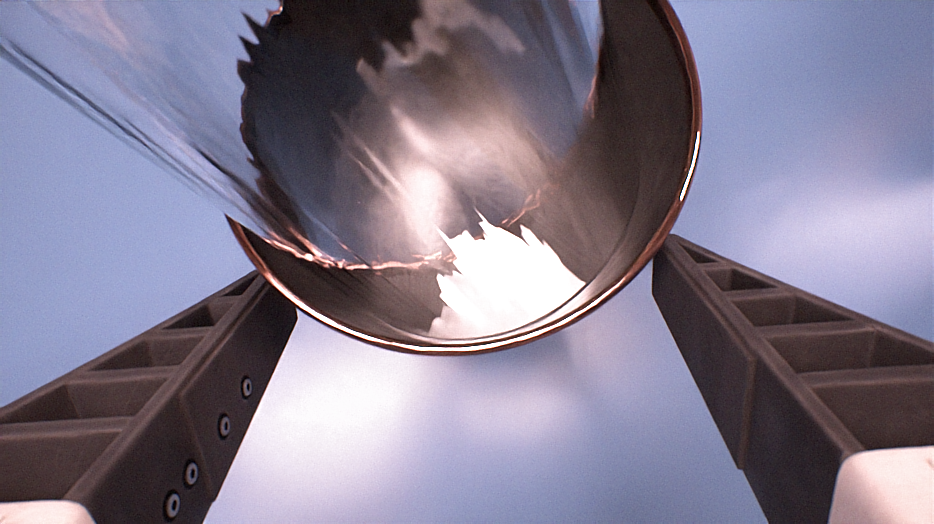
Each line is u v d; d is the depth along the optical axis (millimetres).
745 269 121
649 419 287
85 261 319
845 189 303
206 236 318
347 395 297
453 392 295
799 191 304
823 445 75
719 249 300
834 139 308
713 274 124
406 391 296
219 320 128
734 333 100
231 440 111
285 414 297
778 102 313
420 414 294
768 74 317
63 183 328
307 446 294
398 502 286
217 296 129
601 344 295
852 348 98
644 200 157
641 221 152
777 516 89
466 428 291
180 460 95
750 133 311
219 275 313
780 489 88
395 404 295
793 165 306
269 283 126
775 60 318
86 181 328
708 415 286
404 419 294
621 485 282
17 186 330
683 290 123
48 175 330
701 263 126
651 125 155
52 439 87
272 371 132
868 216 299
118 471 80
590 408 289
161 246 318
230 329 116
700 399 287
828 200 302
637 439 285
